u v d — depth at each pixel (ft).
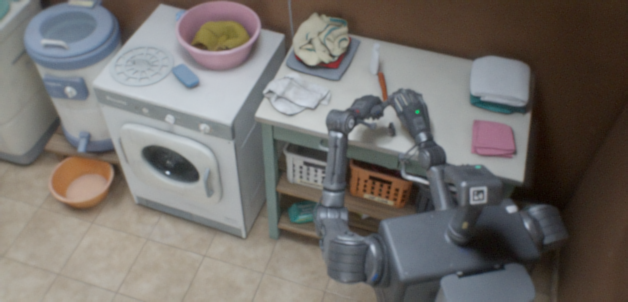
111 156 9.839
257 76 7.906
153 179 8.769
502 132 7.099
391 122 7.107
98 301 8.773
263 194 9.729
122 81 7.742
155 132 7.938
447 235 4.844
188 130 7.793
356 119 6.327
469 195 4.233
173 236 9.518
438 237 4.830
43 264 9.136
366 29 8.244
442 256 4.718
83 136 9.448
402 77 7.796
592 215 8.068
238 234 9.429
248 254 9.346
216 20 8.344
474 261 4.697
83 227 9.580
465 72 7.889
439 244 4.788
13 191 9.997
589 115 8.193
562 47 7.542
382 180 8.454
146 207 9.862
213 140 7.768
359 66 7.912
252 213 9.416
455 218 4.689
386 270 4.810
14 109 9.414
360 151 7.321
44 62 8.363
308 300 8.871
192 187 8.576
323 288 9.003
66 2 9.635
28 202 9.863
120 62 8.011
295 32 8.663
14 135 9.651
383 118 7.314
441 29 7.881
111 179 9.704
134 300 8.796
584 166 8.906
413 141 7.086
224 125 7.443
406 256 4.709
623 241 6.685
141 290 8.904
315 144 7.479
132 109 7.852
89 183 10.136
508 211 5.013
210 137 7.742
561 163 8.999
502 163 6.903
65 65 8.357
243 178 8.486
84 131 9.479
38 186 10.077
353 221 9.265
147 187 9.273
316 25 7.992
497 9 7.421
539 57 7.750
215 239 9.504
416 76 7.815
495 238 4.838
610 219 7.304
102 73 7.864
